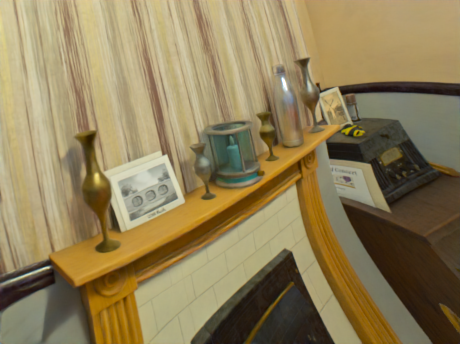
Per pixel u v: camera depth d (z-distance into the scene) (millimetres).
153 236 716
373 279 1260
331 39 2093
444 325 1311
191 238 863
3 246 674
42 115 789
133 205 813
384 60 1810
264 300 935
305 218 1145
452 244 1323
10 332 638
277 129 1203
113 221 811
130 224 785
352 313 1101
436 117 1710
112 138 865
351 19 1956
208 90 1075
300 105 1314
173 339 795
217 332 831
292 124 1094
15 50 794
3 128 739
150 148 915
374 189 1364
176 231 719
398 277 1338
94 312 676
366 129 1577
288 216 1120
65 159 791
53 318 680
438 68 1675
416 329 1264
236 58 1178
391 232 1304
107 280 705
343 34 2013
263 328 900
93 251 697
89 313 681
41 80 808
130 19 989
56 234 737
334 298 1118
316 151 1313
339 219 1285
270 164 996
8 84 767
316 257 1133
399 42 1751
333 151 1515
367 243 1366
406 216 1327
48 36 845
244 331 873
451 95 1664
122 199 810
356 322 1102
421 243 1263
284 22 1386
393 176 1456
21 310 654
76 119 829
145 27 1010
